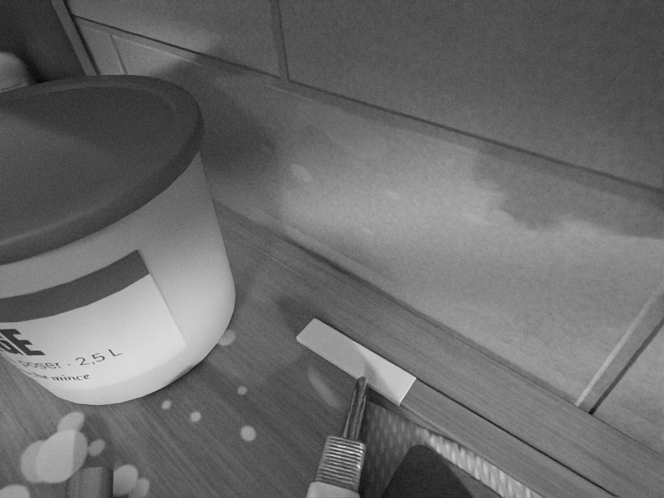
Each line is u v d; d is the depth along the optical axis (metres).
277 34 0.275
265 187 0.398
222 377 0.301
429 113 0.234
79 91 0.290
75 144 0.235
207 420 0.278
